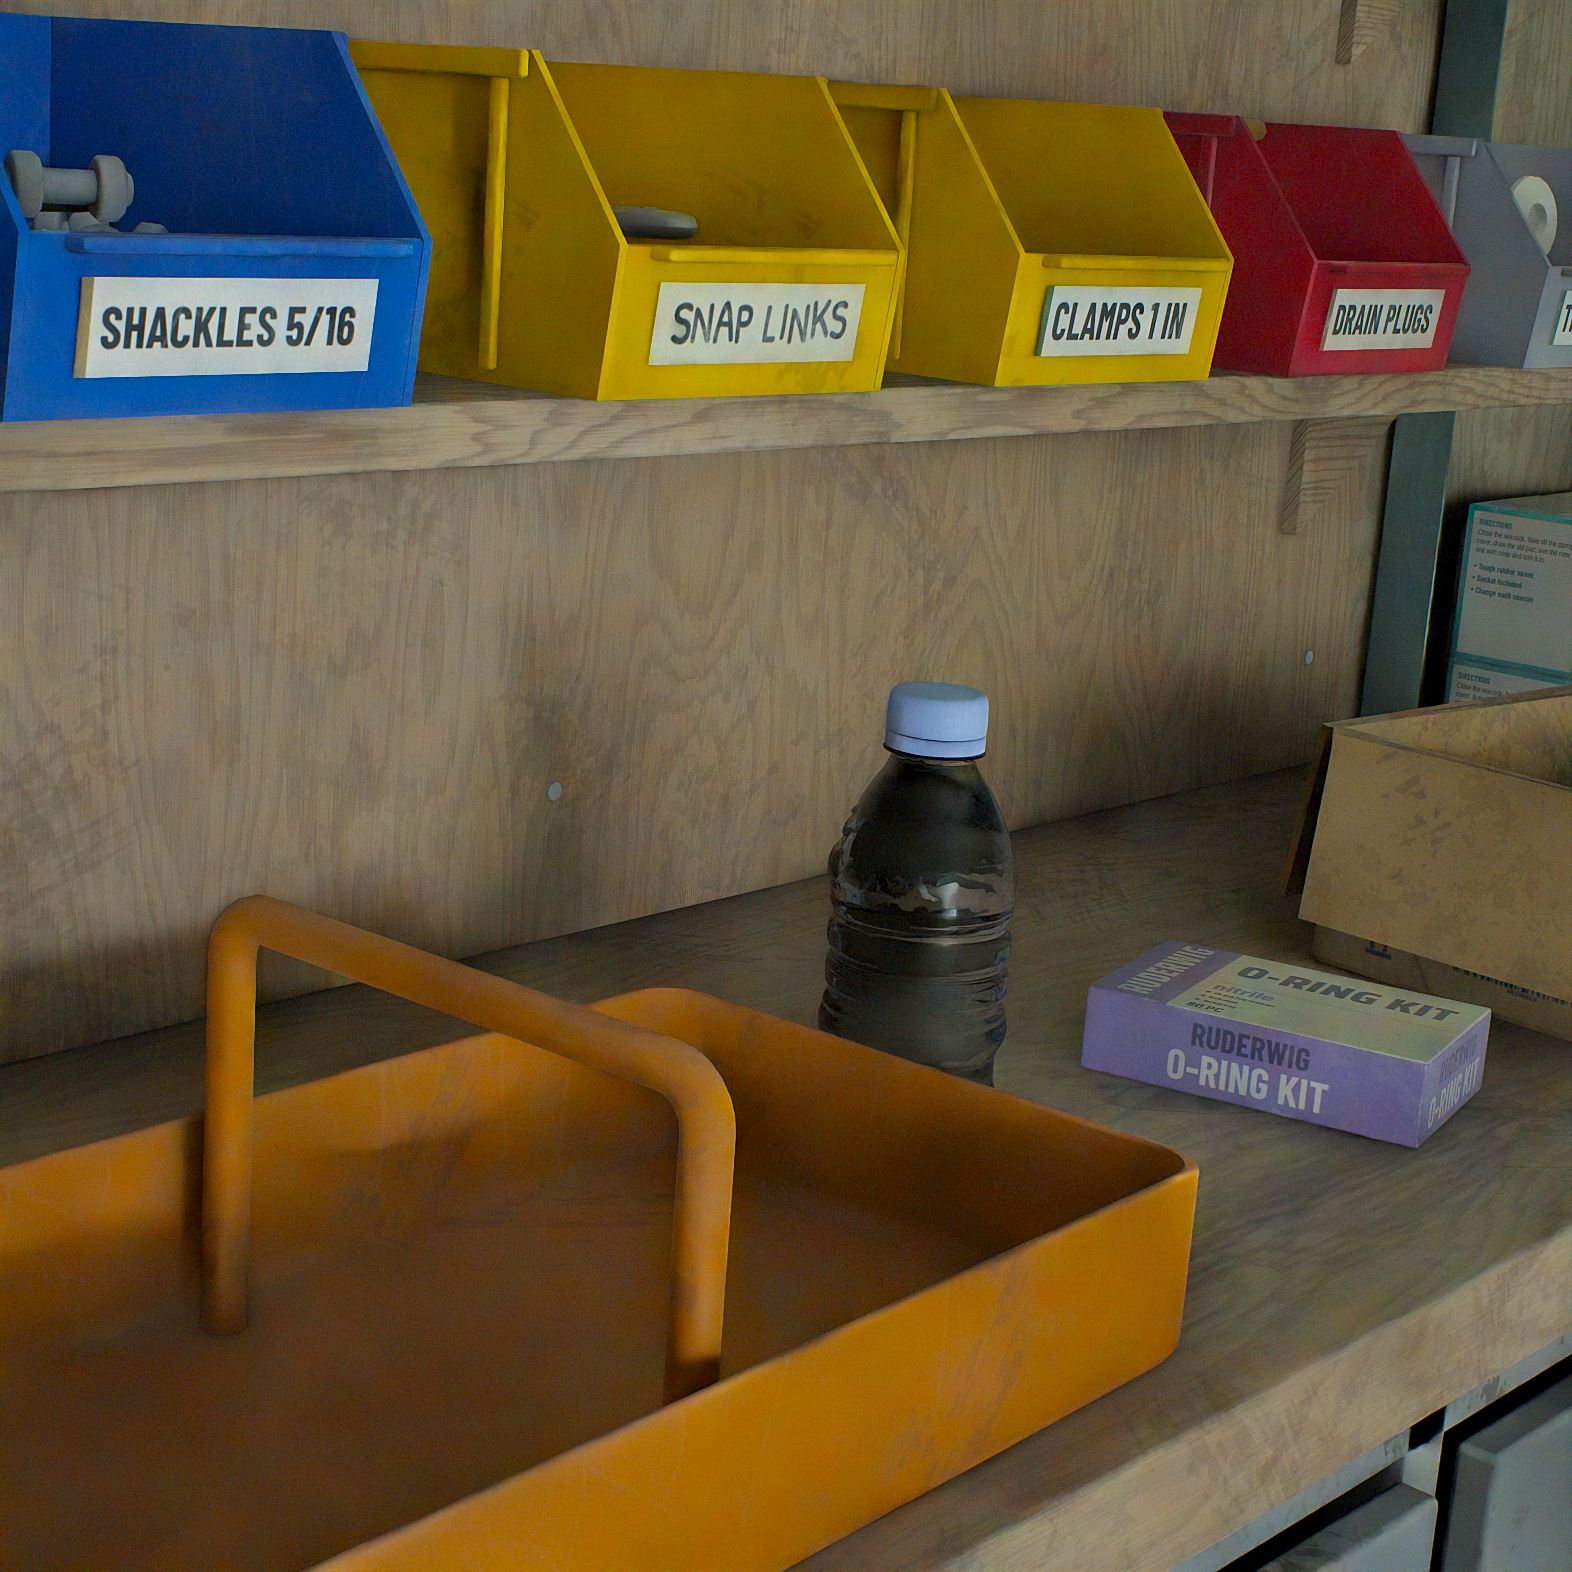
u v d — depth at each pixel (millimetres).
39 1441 631
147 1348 681
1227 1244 806
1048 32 1161
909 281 932
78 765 873
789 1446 591
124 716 882
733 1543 582
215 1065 675
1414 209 1132
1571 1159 897
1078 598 1265
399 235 717
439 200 809
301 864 951
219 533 895
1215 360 1063
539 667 1016
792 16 1043
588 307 774
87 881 885
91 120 797
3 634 842
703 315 795
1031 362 924
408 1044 925
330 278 692
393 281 708
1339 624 1449
